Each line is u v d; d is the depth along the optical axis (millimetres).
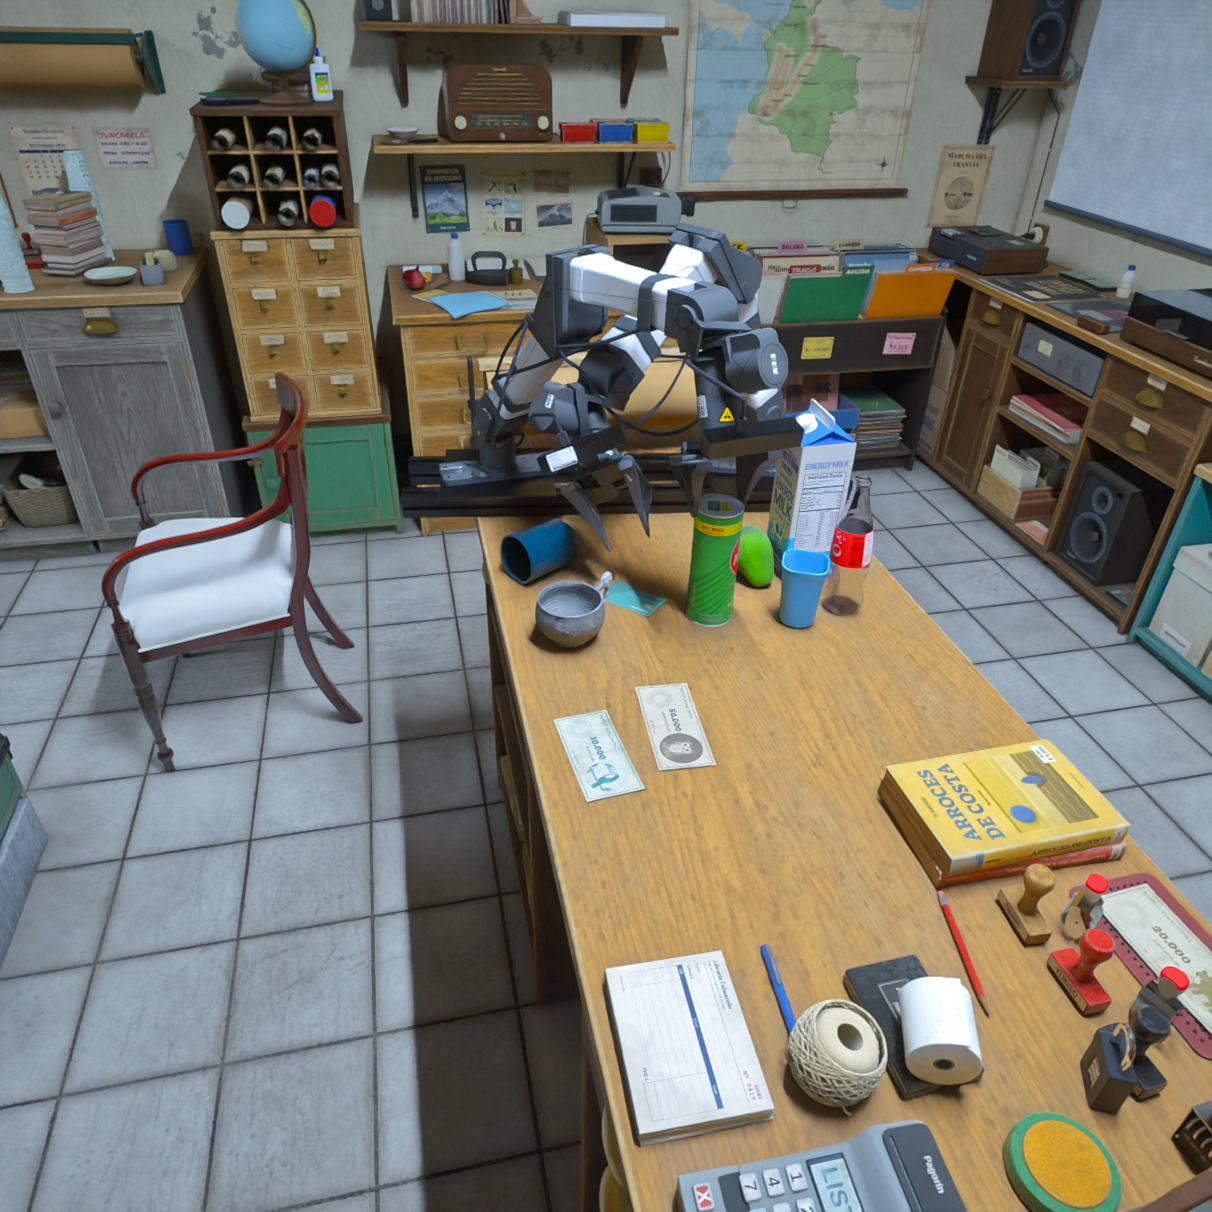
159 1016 1794
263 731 2488
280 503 2094
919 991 747
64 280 2872
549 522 1386
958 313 4070
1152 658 2860
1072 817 936
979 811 941
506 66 2965
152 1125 1622
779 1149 706
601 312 1302
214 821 2216
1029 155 3785
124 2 2856
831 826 985
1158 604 2849
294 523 2139
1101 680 2760
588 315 1286
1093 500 3065
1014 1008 810
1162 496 2925
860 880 925
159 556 2304
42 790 2288
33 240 3156
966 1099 742
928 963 846
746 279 1333
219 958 1904
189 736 2465
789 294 3379
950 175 3754
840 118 3506
